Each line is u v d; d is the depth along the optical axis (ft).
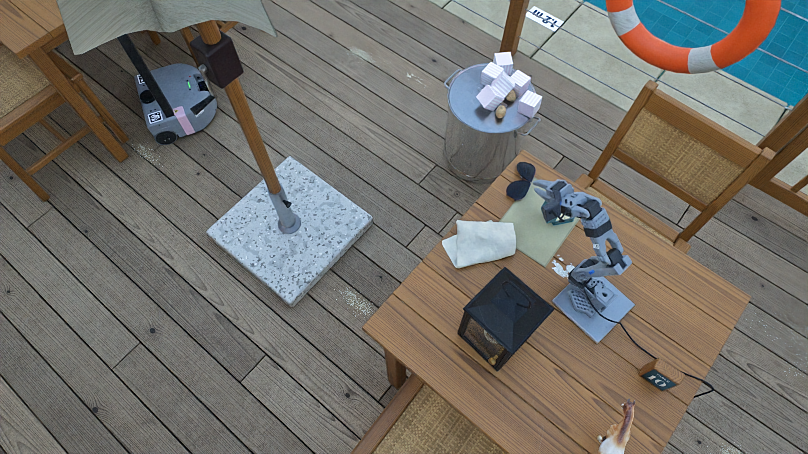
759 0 5.621
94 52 9.313
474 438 5.063
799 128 6.745
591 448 4.111
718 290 4.707
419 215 7.841
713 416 6.559
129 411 6.570
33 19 6.231
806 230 7.743
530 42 8.807
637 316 4.598
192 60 9.233
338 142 8.442
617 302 4.605
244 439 6.426
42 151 8.436
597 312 4.383
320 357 6.881
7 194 7.989
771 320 7.121
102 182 8.090
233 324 7.153
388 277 7.391
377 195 7.996
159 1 3.447
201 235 7.682
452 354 4.441
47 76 6.543
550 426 4.183
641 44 6.915
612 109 8.760
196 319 7.109
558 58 8.649
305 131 8.539
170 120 8.009
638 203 7.944
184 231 7.711
